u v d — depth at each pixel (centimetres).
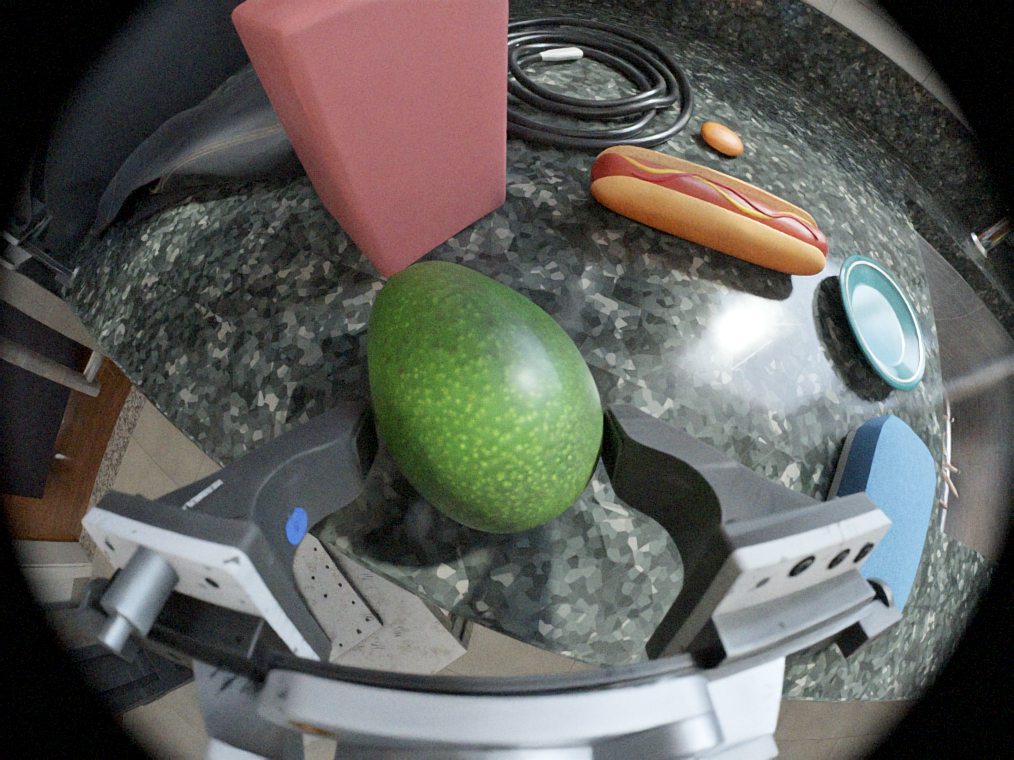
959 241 22.4
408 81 9.4
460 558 13.7
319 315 16.9
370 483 14.6
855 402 15.9
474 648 87.0
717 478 7.8
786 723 72.6
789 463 14.9
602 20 29.2
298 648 5.3
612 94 23.3
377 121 9.9
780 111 25.0
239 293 17.4
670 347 16.7
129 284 17.8
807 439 15.3
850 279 17.3
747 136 22.7
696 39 29.3
